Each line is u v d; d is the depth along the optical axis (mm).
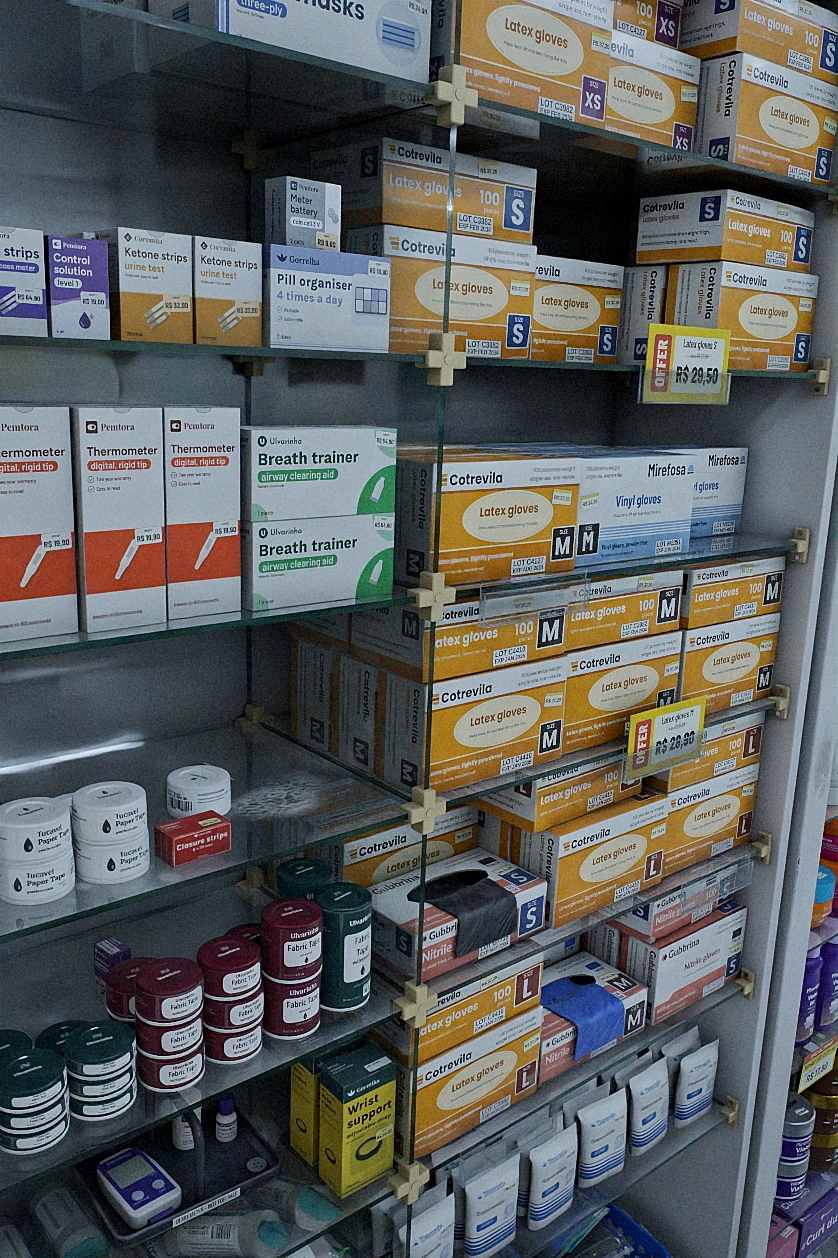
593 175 1157
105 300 711
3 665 1011
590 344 1196
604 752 1191
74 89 946
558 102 920
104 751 1097
